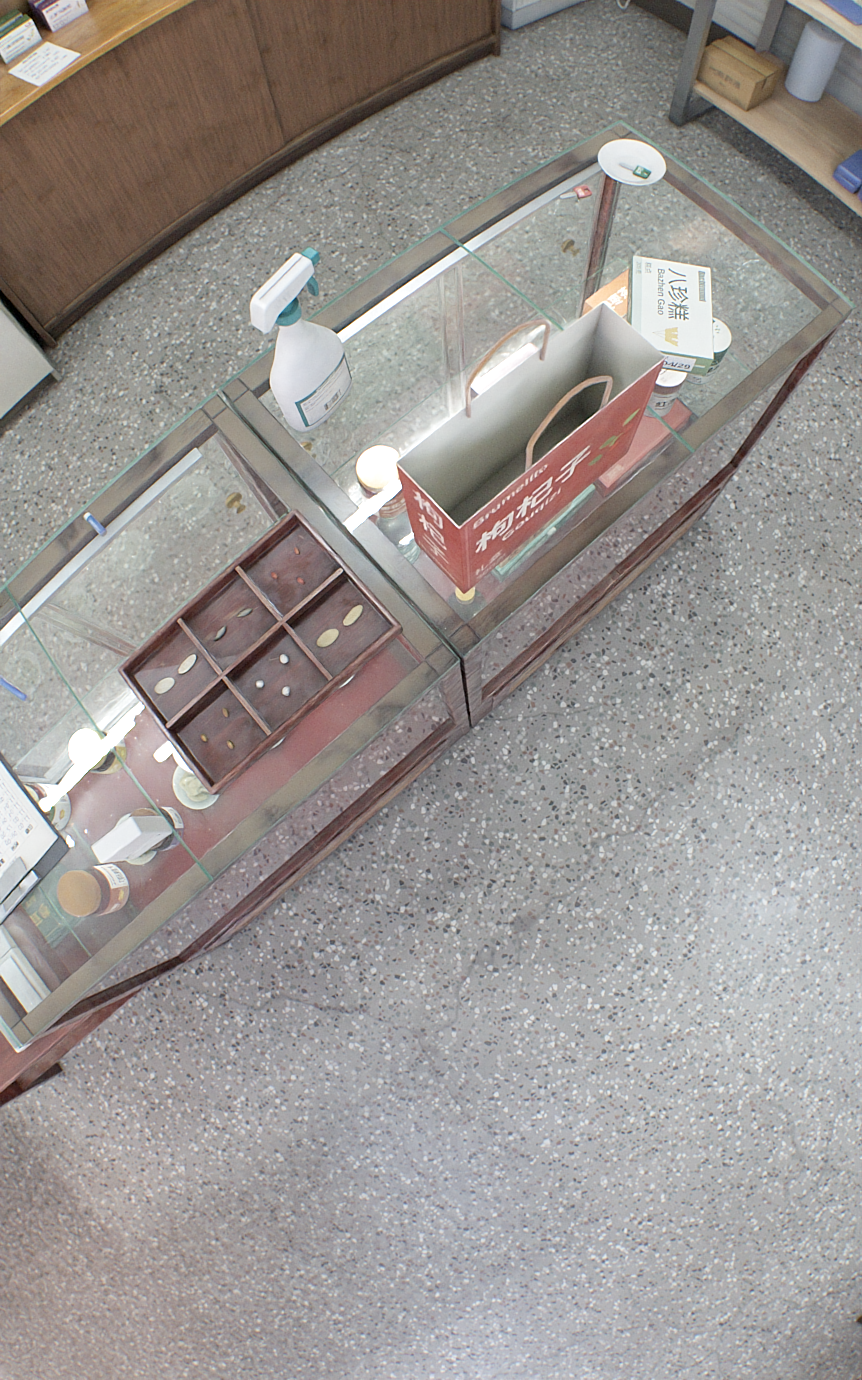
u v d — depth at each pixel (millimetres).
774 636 1948
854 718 1903
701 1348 1533
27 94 1351
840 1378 1466
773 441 2056
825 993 1763
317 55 1917
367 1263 1623
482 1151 1697
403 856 1853
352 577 943
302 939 1813
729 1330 1545
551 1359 1542
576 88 2346
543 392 879
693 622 1957
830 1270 1576
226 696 938
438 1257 1629
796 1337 1523
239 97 1861
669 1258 1614
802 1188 1645
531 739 1905
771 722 1905
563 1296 1595
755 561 1988
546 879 1839
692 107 2296
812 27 1831
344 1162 1691
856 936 1790
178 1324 1557
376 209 2226
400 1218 1656
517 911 1824
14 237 1702
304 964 1800
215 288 2176
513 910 1825
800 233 2210
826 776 1875
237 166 2103
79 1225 1624
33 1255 1589
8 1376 1451
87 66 1418
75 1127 1694
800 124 2083
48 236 1793
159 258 2209
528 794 1879
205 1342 1544
